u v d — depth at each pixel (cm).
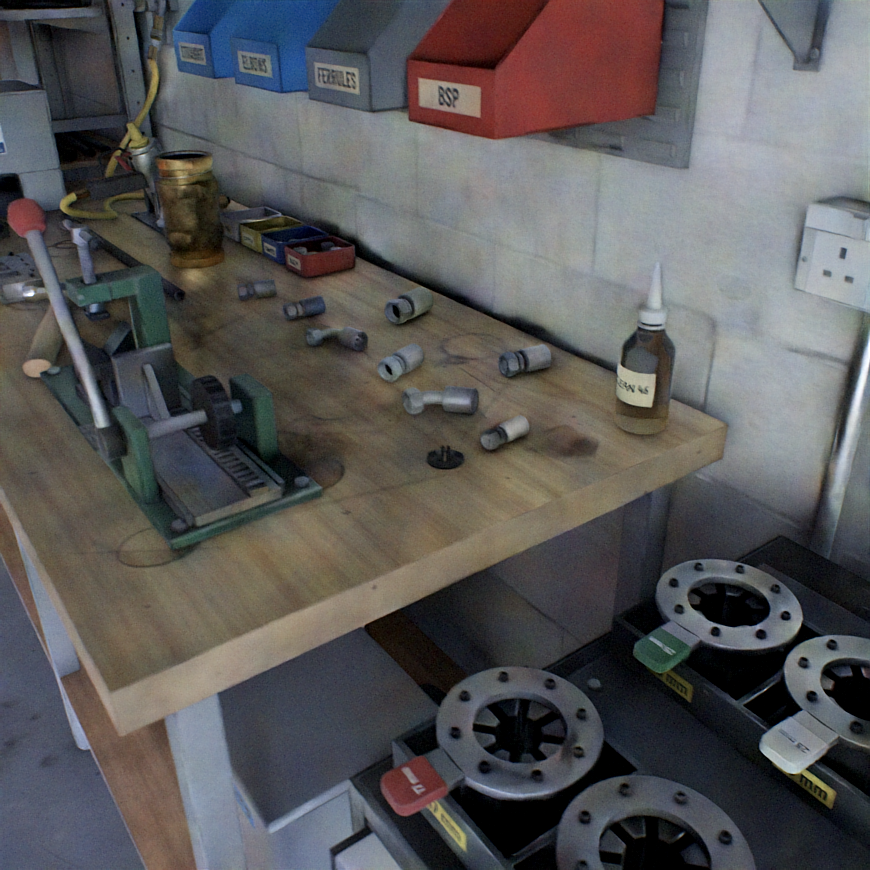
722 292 97.8
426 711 111.9
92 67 262.5
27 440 97.1
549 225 117.9
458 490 86.8
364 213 156.7
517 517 82.7
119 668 65.2
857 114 80.0
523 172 119.2
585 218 112.0
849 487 91.7
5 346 121.5
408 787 58.0
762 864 60.6
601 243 111.0
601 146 104.8
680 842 56.1
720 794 65.7
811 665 67.7
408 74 92.9
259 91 176.9
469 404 99.6
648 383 93.1
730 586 77.8
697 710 71.9
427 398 101.5
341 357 116.7
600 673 77.1
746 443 101.1
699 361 103.4
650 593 110.6
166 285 138.8
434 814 62.9
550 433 97.1
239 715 111.6
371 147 148.6
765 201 90.2
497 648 161.9
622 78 91.3
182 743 74.2
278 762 105.0
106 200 189.8
